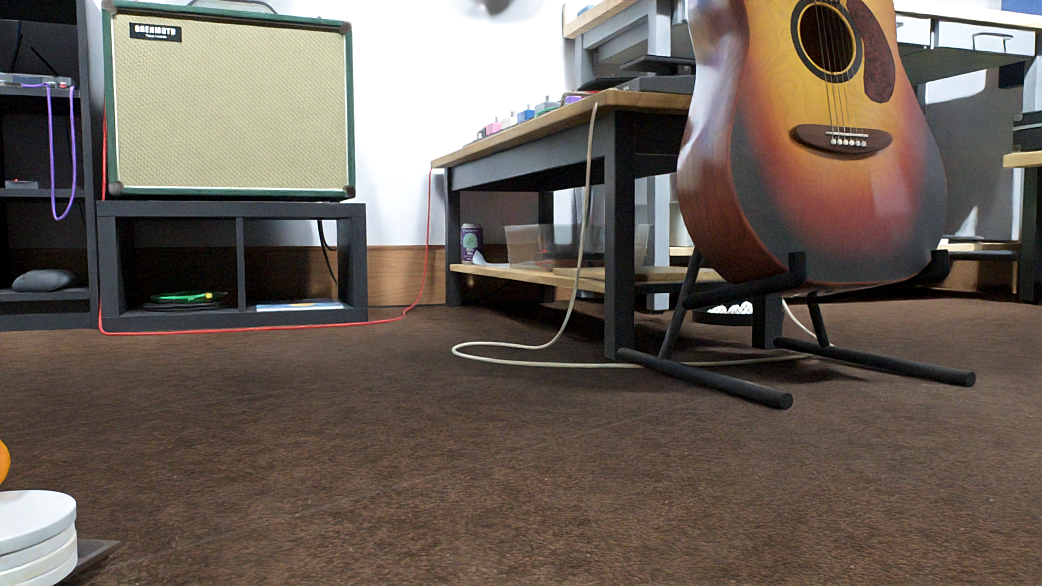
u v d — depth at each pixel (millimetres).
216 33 1835
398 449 775
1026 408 940
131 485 667
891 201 1077
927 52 2380
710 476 682
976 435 815
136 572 492
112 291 1755
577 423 878
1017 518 576
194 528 567
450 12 2416
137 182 1795
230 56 1850
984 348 1436
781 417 901
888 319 1938
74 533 489
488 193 2495
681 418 899
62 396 1048
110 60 1749
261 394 1053
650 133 1336
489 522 575
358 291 1946
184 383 1137
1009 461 721
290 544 536
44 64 2049
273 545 534
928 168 1118
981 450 758
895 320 1914
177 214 1791
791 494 633
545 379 1151
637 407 959
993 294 2721
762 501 617
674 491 642
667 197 2080
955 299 2522
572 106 1373
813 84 1051
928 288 3045
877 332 1681
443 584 473
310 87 1920
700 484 660
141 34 1777
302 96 1914
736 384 1009
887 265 1055
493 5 2462
